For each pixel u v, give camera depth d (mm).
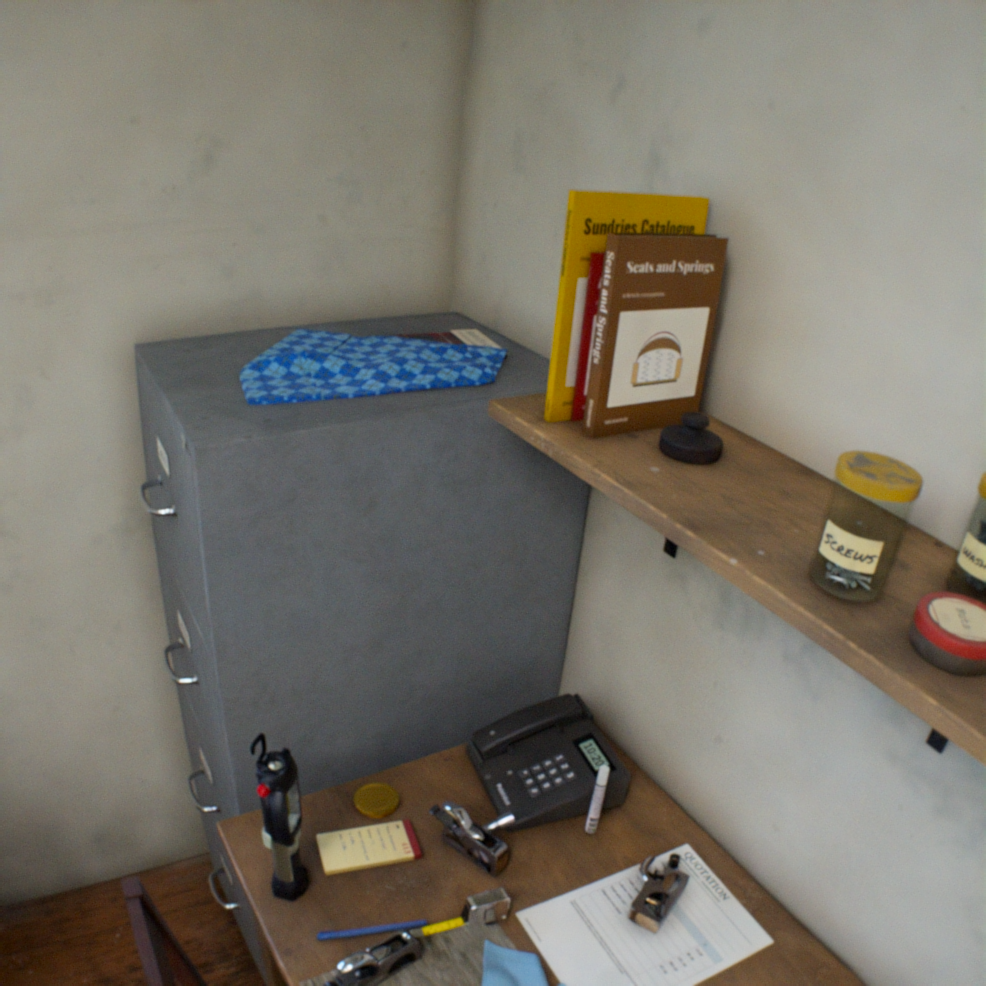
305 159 1371
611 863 1171
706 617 1183
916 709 604
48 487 1384
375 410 1127
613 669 1404
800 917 1099
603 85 1143
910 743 903
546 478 1301
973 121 694
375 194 1468
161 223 1293
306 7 1242
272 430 1042
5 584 1411
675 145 1052
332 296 1517
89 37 1089
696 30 969
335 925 1037
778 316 971
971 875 839
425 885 1113
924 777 890
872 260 840
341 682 1270
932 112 730
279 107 1304
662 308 957
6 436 1304
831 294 897
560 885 1130
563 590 1438
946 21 684
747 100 932
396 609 1262
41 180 1155
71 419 1356
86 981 1575
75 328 1293
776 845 1125
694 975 999
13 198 1143
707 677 1202
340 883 1101
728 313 1040
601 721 1463
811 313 928
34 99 1090
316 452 1073
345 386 1190
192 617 1250
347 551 1167
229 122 1273
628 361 966
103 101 1150
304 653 1207
